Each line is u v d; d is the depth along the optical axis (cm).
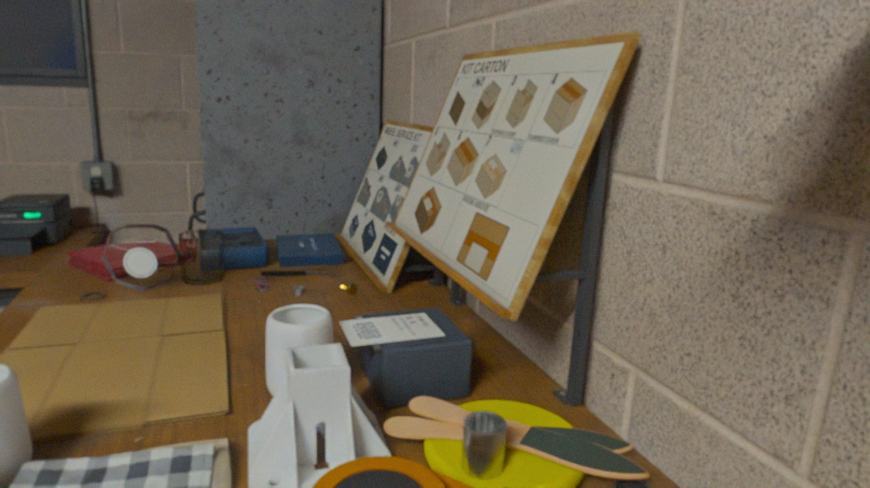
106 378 69.2
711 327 52.1
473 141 81.6
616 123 63.3
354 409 54.8
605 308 66.8
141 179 223.0
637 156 60.4
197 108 223.9
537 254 59.1
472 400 69.4
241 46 134.8
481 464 51.2
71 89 207.4
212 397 66.1
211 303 95.3
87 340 79.3
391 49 142.6
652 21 57.1
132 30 209.8
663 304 57.8
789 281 44.4
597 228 63.5
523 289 59.4
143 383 68.4
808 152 42.4
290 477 52.9
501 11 87.3
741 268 48.7
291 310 69.6
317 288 107.2
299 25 138.2
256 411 64.9
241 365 75.8
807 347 43.2
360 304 99.9
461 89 92.0
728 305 50.2
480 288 66.9
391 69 143.4
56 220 187.4
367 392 70.2
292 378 52.1
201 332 84.2
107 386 67.3
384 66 149.2
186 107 222.4
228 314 92.9
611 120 60.8
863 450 39.5
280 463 53.9
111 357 74.6
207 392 67.1
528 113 70.2
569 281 73.6
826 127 41.0
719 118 50.1
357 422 55.3
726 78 49.1
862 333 39.3
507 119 74.6
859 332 39.5
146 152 221.3
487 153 76.5
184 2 213.5
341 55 143.3
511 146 71.3
